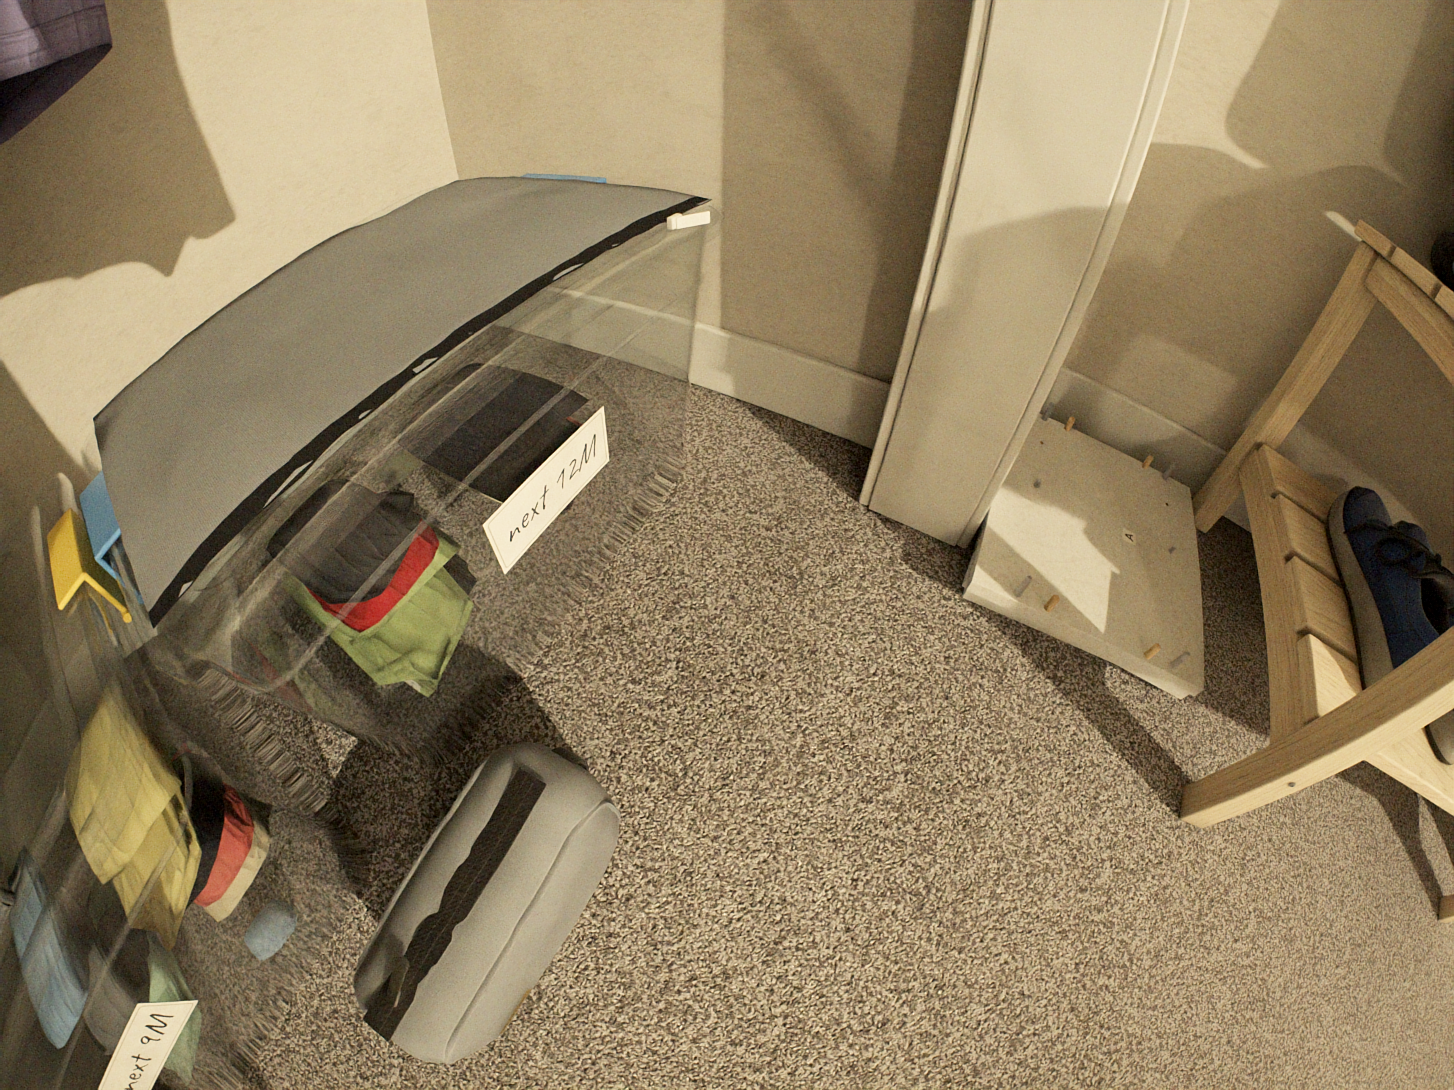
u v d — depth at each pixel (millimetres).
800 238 474
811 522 551
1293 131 233
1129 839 355
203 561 163
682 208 347
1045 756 407
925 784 399
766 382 619
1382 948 206
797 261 495
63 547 170
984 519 515
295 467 194
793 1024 293
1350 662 264
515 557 353
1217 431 520
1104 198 241
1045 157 244
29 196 135
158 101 205
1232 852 330
